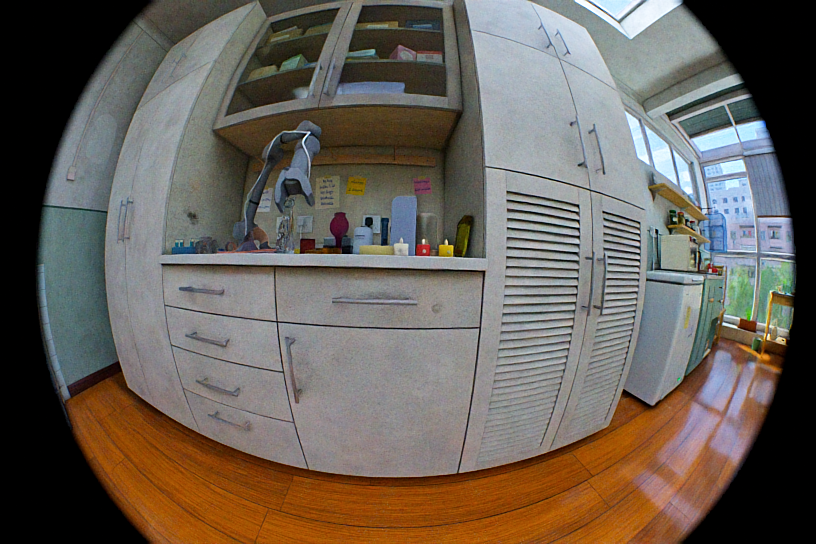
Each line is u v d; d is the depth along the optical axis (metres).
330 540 0.345
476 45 0.542
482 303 0.603
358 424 0.594
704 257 1.483
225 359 0.545
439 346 0.596
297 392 0.551
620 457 0.539
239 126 0.684
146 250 0.482
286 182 0.582
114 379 0.472
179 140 0.470
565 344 0.641
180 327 0.520
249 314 0.546
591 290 0.587
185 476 0.325
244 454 0.618
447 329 0.595
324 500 0.518
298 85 0.804
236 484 0.441
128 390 0.509
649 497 0.230
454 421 0.618
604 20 0.544
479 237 0.632
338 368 0.577
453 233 0.931
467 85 0.660
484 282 0.595
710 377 0.639
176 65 0.364
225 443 0.558
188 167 0.567
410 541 0.384
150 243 0.484
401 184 1.094
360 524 0.439
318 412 0.581
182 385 0.529
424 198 1.108
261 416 0.566
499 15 0.534
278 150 0.745
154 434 0.402
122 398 0.412
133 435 0.282
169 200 0.503
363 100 0.700
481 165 0.599
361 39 0.764
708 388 0.557
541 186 0.592
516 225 0.595
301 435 0.582
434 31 0.722
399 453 0.613
